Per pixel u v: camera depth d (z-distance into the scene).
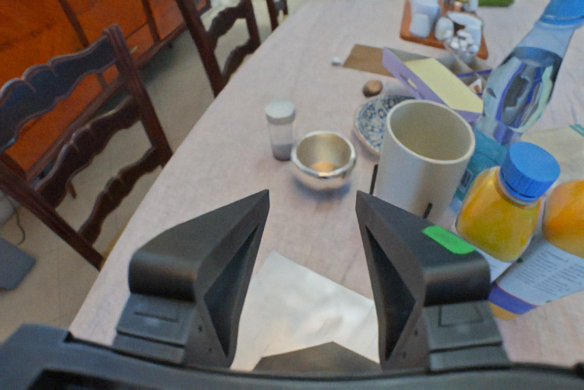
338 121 0.625
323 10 0.980
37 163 1.290
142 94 0.787
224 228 0.097
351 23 0.923
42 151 1.308
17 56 1.110
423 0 0.798
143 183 1.613
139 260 0.075
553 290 0.267
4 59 1.075
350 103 0.658
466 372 0.057
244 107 0.652
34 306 1.190
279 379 0.061
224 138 0.599
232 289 0.111
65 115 1.398
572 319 0.347
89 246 0.757
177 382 0.057
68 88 0.617
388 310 0.101
